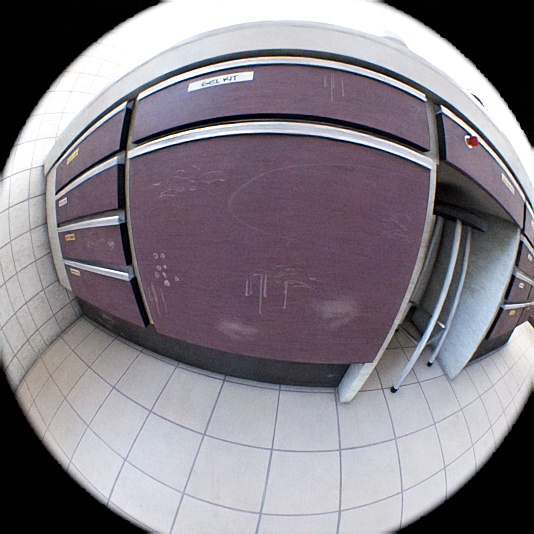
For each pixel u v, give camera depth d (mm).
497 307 246
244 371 511
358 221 228
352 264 253
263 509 135
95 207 266
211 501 138
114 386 368
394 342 679
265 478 228
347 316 289
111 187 245
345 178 208
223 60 145
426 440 219
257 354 350
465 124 101
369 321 288
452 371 402
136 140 206
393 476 157
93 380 340
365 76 131
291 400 464
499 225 234
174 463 218
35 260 277
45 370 199
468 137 113
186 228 263
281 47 119
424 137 154
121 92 141
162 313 345
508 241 194
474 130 101
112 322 556
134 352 537
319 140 193
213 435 332
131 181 239
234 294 298
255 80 161
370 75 126
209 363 522
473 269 399
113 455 143
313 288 276
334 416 402
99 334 551
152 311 349
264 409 432
